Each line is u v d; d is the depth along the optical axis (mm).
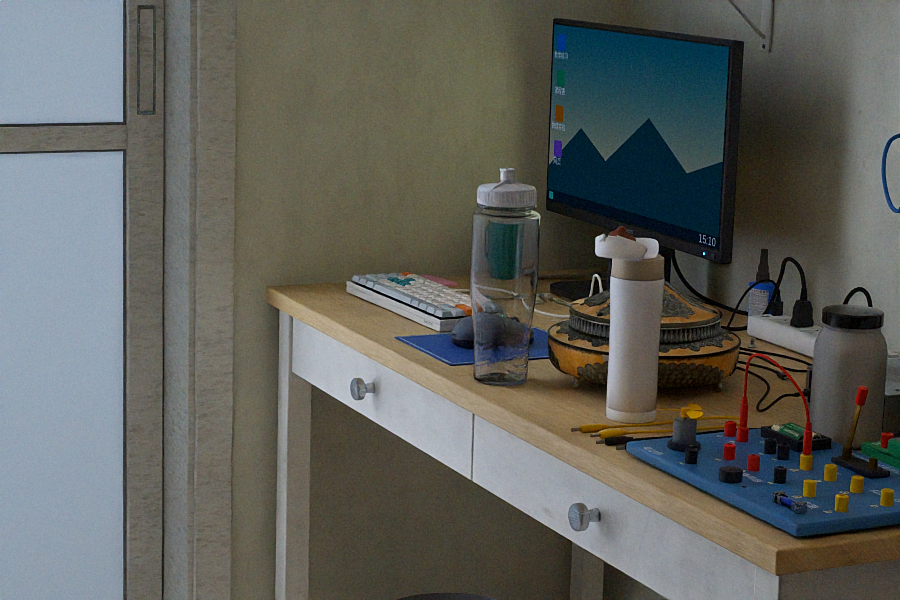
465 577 3164
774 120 2754
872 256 2573
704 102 2642
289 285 2913
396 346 2527
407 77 2960
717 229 2631
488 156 3043
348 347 2682
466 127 3018
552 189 3039
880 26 2533
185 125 2841
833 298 2654
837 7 2611
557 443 2113
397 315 2721
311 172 2922
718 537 1839
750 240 2823
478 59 3006
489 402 2257
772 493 1871
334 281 2970
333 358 2733
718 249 2632
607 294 2348
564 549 3236
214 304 2881
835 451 2027
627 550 2033
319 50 2892
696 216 2676
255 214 2896
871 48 2552
